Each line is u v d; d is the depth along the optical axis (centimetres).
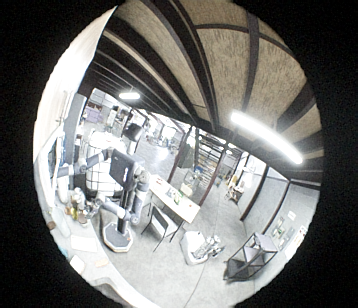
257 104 84.7
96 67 106.3
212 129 261.1
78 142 150.9
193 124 290.5
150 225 174.6
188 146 823.5
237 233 236.7
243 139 216.2
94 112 631.5
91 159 54.5
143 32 45.9
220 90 112.4
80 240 20.2
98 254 24.1
